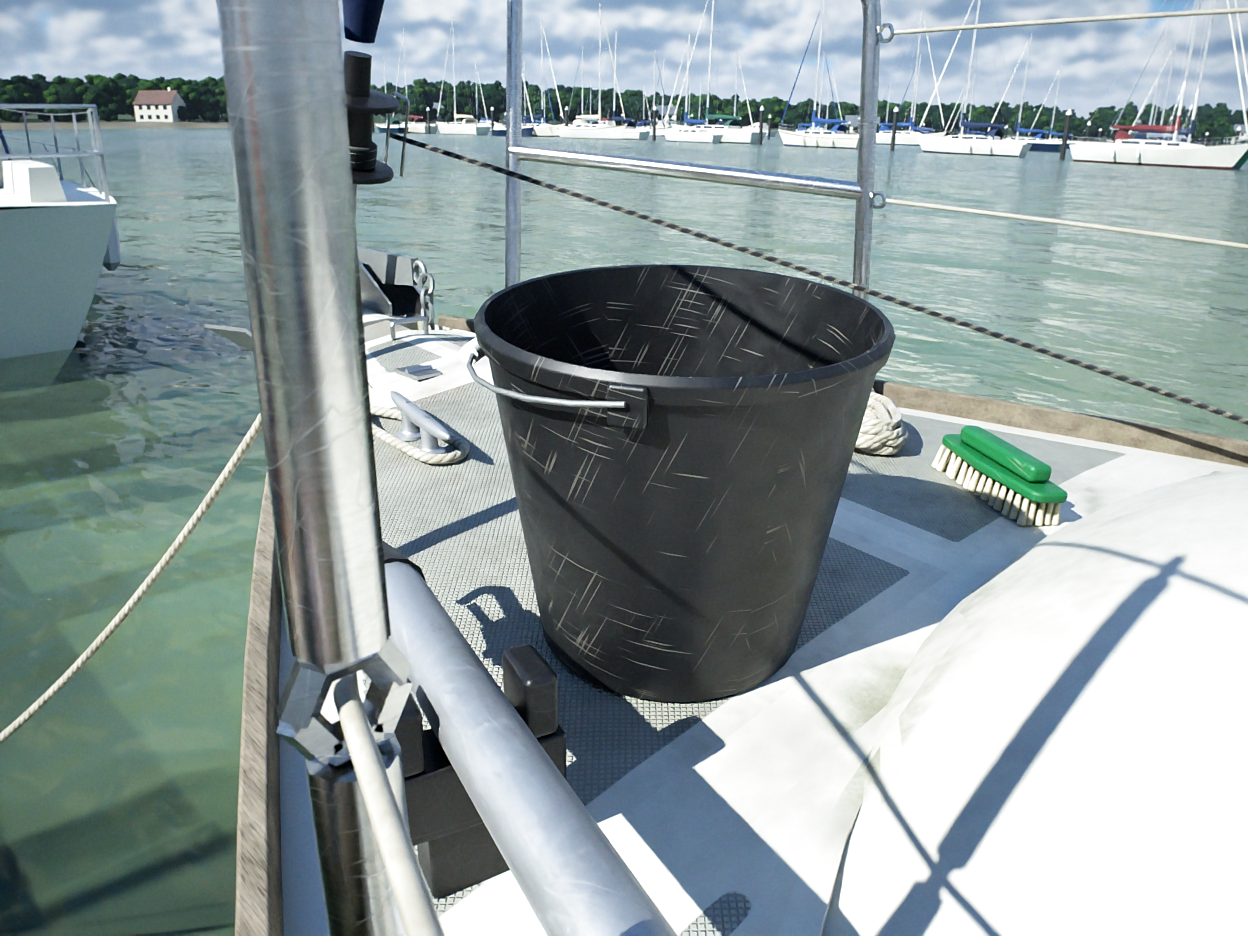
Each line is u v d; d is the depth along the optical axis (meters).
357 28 1.292
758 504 0.566
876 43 1.225
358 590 0.195
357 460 0.186
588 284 0.745
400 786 0.222
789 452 0.553
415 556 0.847
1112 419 1.327
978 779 0.511
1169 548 0.613
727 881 0.515
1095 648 0.541
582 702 0.657
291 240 0.166
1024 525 0.939
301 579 0.190
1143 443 1.314
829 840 0.541
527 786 0.406
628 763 0.601
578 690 0.670
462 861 0.508
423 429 1.016
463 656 0.506
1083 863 0.439
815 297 0.714
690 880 0.516
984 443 1.013
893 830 0.528
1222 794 0.430
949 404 1.391
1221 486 0.723
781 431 0.541
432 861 0.499
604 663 0.649
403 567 0.607
